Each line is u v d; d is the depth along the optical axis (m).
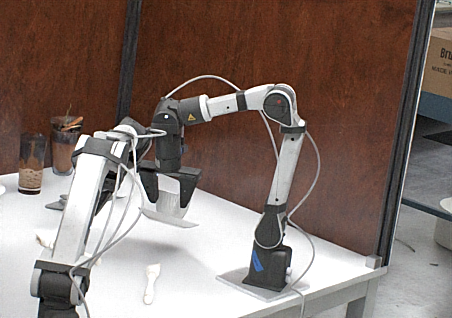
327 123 2.822
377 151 2.731
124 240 2.685
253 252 2.494
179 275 2.518
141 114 3.269
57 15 3.035
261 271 2.486
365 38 2.716
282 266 2.473
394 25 2.657
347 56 2.758
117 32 3.217
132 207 2.924
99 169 2.109
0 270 2.416
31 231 2.664
